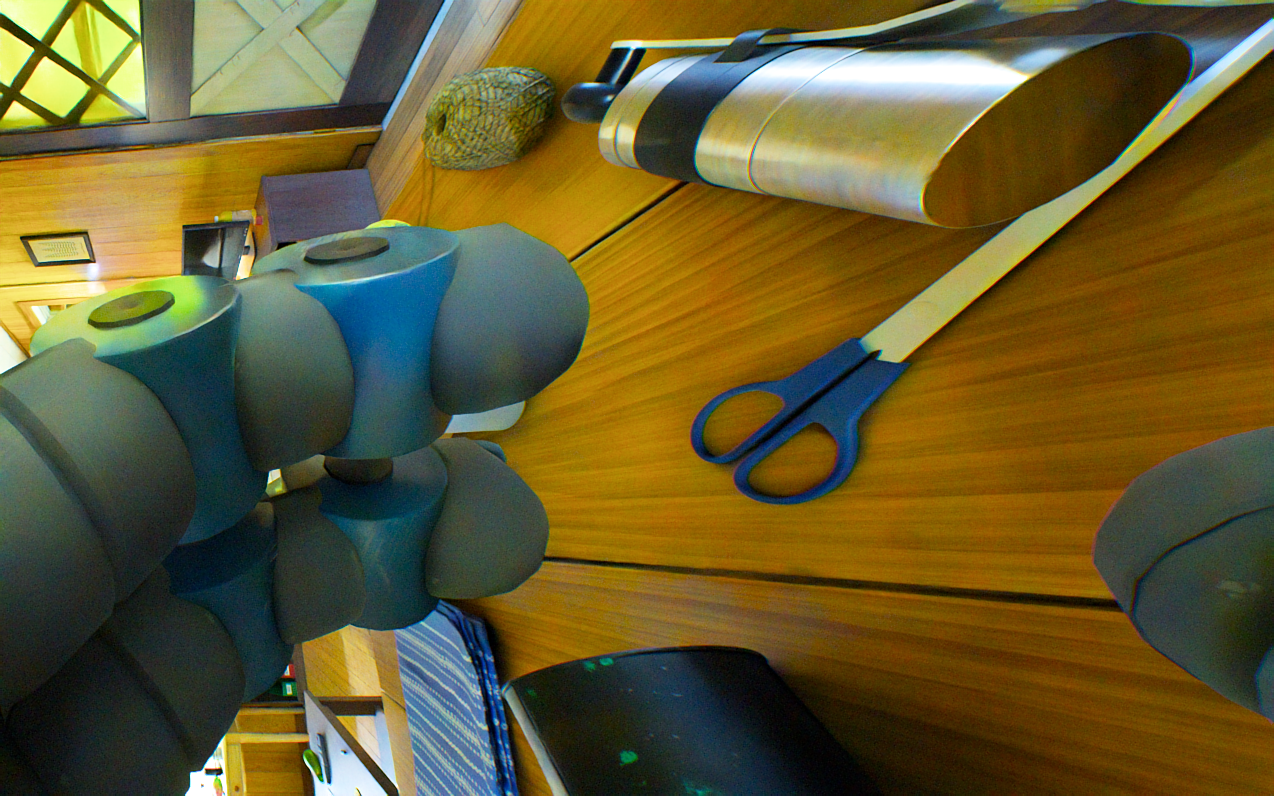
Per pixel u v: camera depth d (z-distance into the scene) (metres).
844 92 0.140
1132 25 0.119
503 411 0.330
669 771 0.167
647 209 0.245
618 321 0.259
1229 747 0.113
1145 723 0.122
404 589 0.059
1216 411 0.112
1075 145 0.118
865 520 0.170
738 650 0.183
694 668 0.179
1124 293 0.122
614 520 0.267
